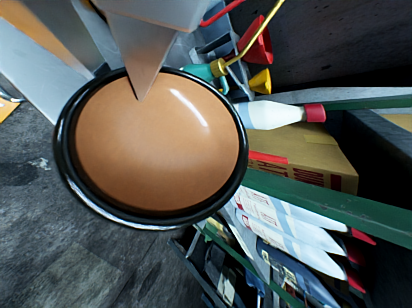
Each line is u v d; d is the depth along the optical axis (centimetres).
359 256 20.1
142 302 97.7
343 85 27.1
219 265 124.2
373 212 11.6
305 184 15.9
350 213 12.1
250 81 33.8
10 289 56.4
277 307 73.4
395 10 22.9
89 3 17.0
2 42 11.1
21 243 60.2
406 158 17.7
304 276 37.6
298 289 85.8
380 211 11.6
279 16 32.2
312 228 22.3
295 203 15.6
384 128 23.1
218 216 70.8
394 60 25.8
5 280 55.8
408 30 23.2
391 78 23.2
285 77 38.5
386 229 10.7
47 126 72.2
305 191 15.1
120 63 19.3
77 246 74.6
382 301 31.8
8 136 61.7
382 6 23.5
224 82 22.2
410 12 22.3
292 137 34.0
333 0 26.2
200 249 114.2
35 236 63.6
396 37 24.3
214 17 30.7
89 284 76.3
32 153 66.6
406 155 17.7
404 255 21.5
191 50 33.7
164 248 119.3
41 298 62.3
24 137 65.4
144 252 104.4
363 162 28.8
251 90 36.6
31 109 68.5
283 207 21.0
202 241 119.4
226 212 34.0
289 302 48.8
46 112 12.6
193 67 23.4
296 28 31.5
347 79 29.5
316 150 27.6
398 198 20.5
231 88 39.3
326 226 18.4
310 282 36.4
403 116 26.1
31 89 12.0
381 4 23.4
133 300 93.2
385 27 24.4
